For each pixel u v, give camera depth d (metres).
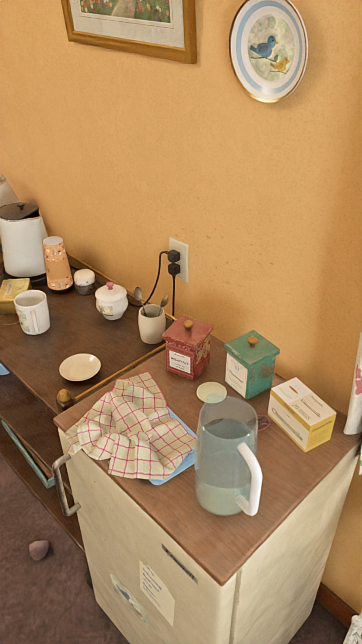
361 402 0.950
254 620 1.032
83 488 1.106
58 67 1.378
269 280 1.142
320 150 0.913
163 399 1.080
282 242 1.067
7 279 1.503
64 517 1.603
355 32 0.786
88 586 1.599
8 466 1.970
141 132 1.244
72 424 1.031
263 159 1.012
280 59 0.883
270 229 1.076
